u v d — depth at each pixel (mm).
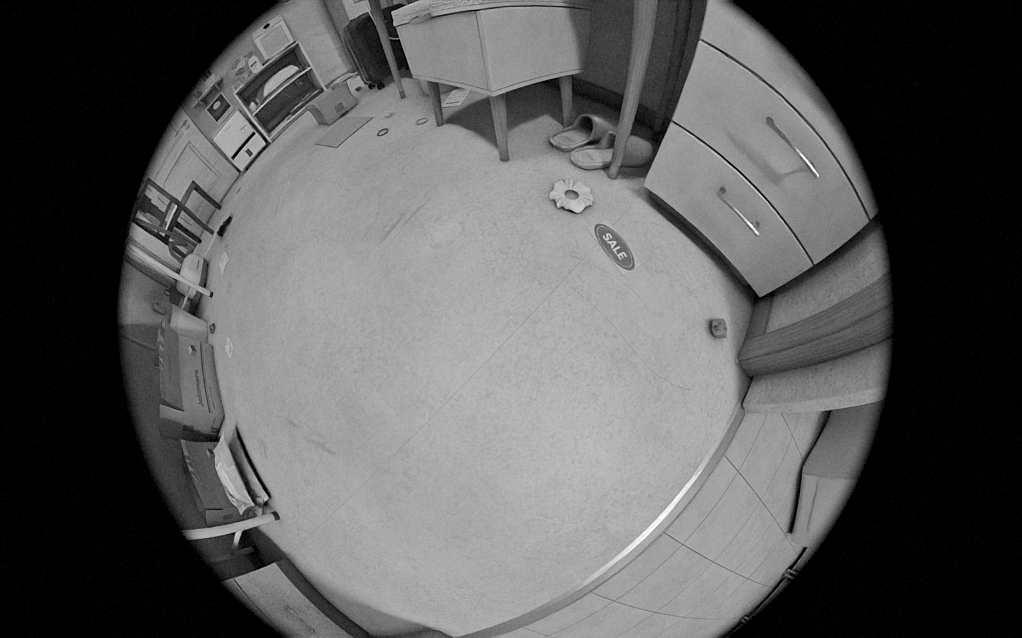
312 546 302
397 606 253
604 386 387
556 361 406
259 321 490
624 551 286
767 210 219
